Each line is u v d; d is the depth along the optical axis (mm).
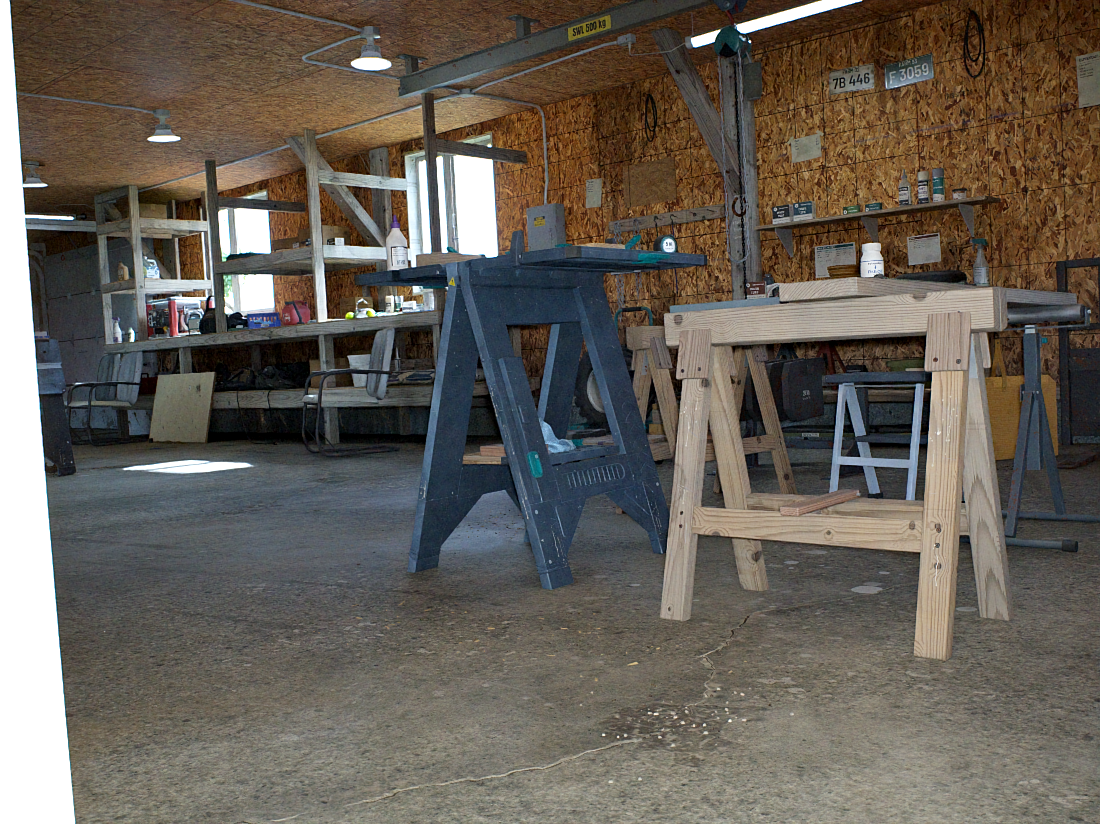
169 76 6929
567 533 3035
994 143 6106
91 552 3974
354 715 1962
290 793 1615
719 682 2038
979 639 2219
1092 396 5658
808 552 3239
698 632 2404
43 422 7202
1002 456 5260
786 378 5007
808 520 2332
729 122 7191
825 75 6768
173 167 9988
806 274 6967
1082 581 2666
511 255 2883
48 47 6162
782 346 6722
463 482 3317
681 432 2592
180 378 10358
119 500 5621
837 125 6741
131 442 10503
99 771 1744
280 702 2062
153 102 7561
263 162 10008
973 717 1771
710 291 7468
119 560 3767
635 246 7870
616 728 1820
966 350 2147
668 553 2559
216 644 2529
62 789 353
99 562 3747
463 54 6827
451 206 9291
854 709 1845
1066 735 1666
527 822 1470
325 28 6135
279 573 3370
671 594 2534
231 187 11265
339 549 3753
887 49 6484
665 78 7579
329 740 1837
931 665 2064
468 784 1614
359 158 9905
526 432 3028
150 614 2884
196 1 5554
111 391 10933
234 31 6090
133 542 4162
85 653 2506
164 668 2343
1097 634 2201
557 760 1691
